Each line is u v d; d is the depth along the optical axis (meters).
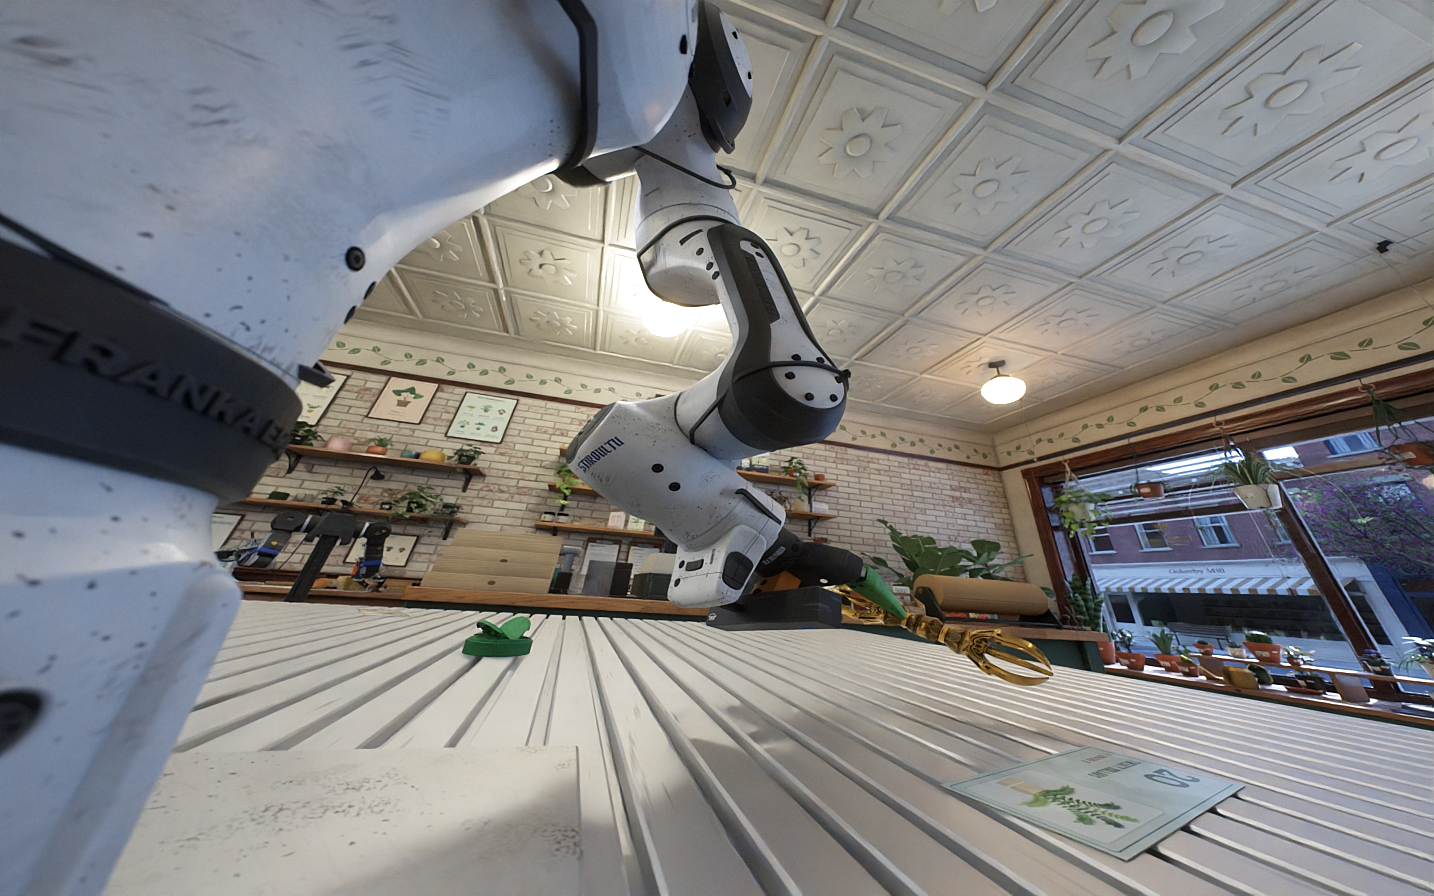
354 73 0.103
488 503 2.913
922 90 1.509
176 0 0.080
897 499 3.860
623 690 0.338
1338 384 2.428
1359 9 1.241
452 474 2.684
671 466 0.310
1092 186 1.804
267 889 0.098
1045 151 1.679
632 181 1.921
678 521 0.322
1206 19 1.283
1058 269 2.258
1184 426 3.039
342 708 0.255
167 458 0.077
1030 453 4.098
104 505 0.071
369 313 3.056
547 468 3.132
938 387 3.548
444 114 0.122
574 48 0.131
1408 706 1.857
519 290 2.697
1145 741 0.293
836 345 3.056
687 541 0.330
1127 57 1.376
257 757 0.164
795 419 0.283
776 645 0.708
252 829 0.120
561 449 3.029
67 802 0.065
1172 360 2.980
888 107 1.565
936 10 1.302
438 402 3.132
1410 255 2.037
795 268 2.363
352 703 0.267
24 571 0.058
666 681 0.381
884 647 0.789
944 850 0.146
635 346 3.229
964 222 2.012
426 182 0.130
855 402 3.931
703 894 0.117
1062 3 1.266
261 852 0.111
